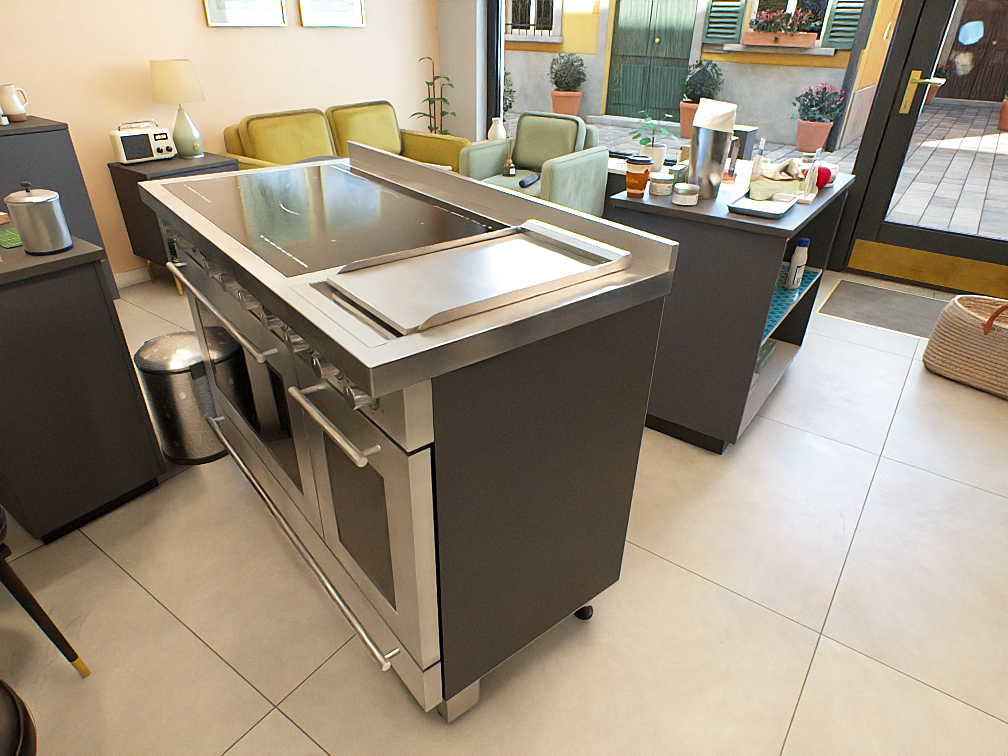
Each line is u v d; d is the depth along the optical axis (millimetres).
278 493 1608
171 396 1901
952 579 1681
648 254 1115
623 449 1252
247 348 1225
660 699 1367
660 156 3855
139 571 1648
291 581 1629
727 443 2171
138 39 3015
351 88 4092
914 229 3442
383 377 792
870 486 2013
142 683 1374
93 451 1708
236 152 3450
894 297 3406
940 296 3444
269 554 1708
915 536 1820
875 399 2482
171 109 3235
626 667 1433
